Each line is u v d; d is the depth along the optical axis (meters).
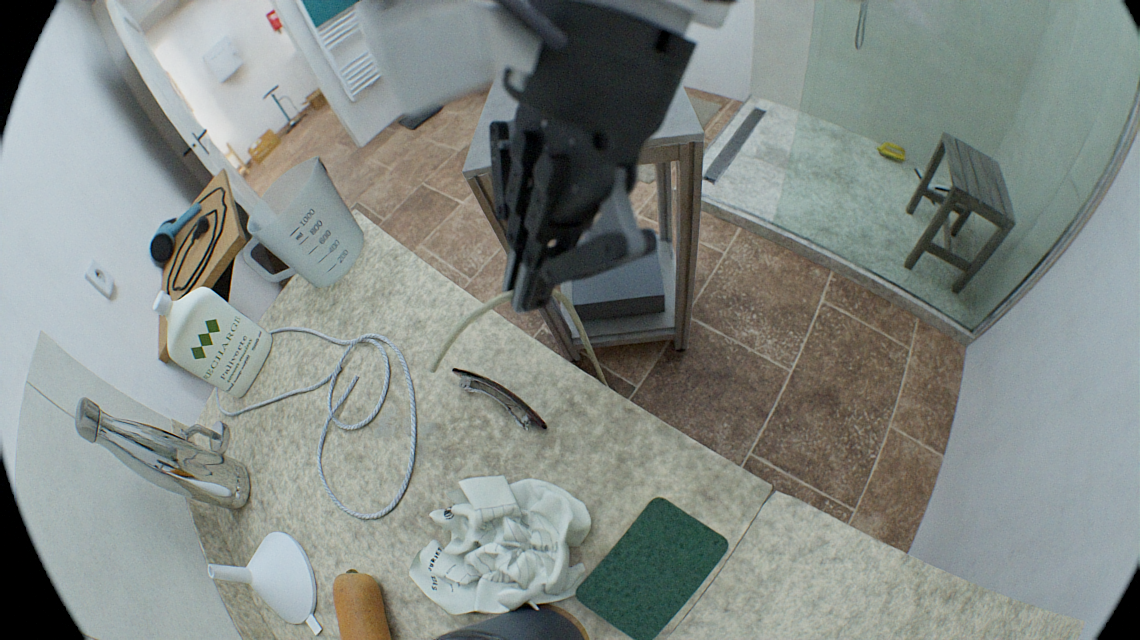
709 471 0.265
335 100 2.093
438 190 1.915
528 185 0.187
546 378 0.330
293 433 0.338
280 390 0.373
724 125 1.807
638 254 0.156
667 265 1.226
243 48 2.425
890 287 1.114
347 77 2.022
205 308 0.304
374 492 0.293
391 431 0.324
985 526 0.441
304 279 0.470
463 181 1.910
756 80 1.733
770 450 1.001
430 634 0.217
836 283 1.237
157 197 0.740
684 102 0.584
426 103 0.080
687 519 0.222
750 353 1.173
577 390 0.319
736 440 1.040
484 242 1.635
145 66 0.516
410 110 0.079
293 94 3.326
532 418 0.302
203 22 1.765
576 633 0.192
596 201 0.155
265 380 0.386
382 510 0.279
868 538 0.204
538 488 0.266
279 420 0.350
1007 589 0.235
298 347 0.403
